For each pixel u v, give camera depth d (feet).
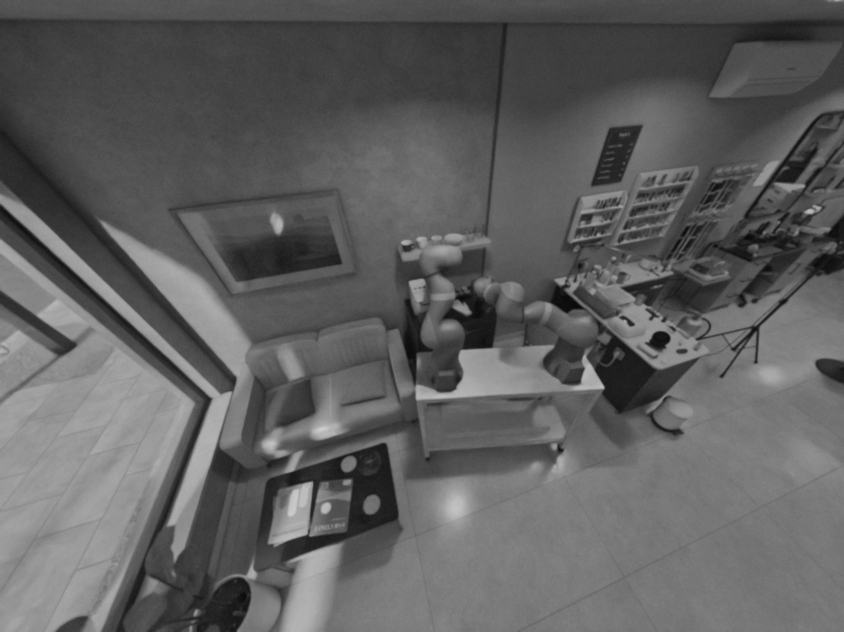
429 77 4.916
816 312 11.280
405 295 7.870
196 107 4.292
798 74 6.404
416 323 7.114
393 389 7.407
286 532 5.086
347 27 4.234
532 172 6.652
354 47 4.394
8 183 3.820
